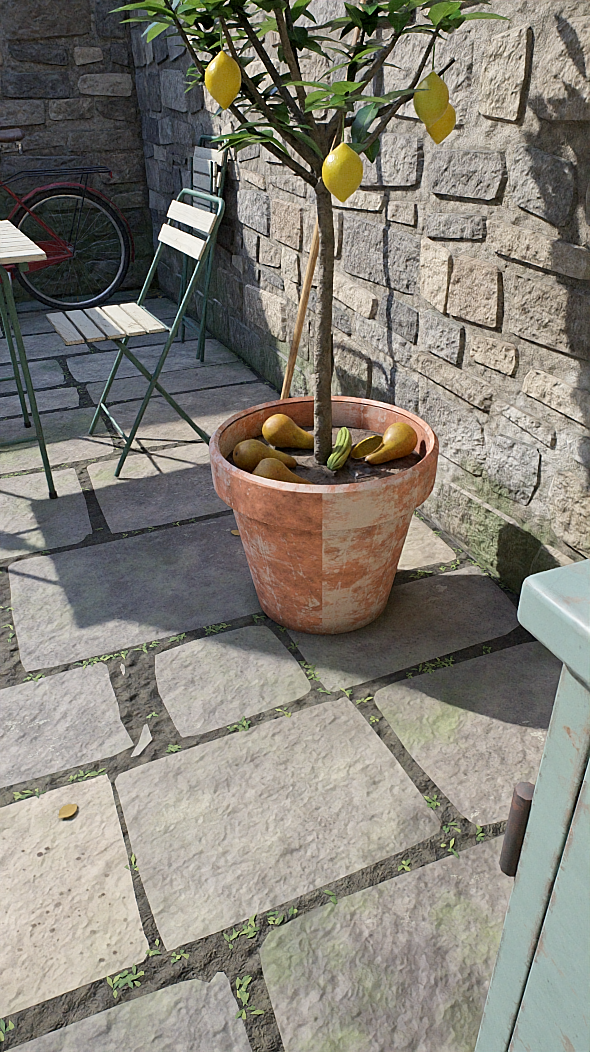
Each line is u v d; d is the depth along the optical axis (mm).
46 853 1197
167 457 2502
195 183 3253
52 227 4348
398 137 1829
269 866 1170
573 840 261
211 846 1203
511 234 1515
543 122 1386
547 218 1418
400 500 1441
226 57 1096
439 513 2042
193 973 1030
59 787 1313
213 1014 983
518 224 1509
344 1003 991
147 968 1037
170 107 3611
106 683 1544
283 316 2815
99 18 3953
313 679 1542
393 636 1658
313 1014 980
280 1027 968
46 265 4090
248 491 1437
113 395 3033
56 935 1079
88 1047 951
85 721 1450
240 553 1970
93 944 1067
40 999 1003
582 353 1407
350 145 1228
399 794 1285
